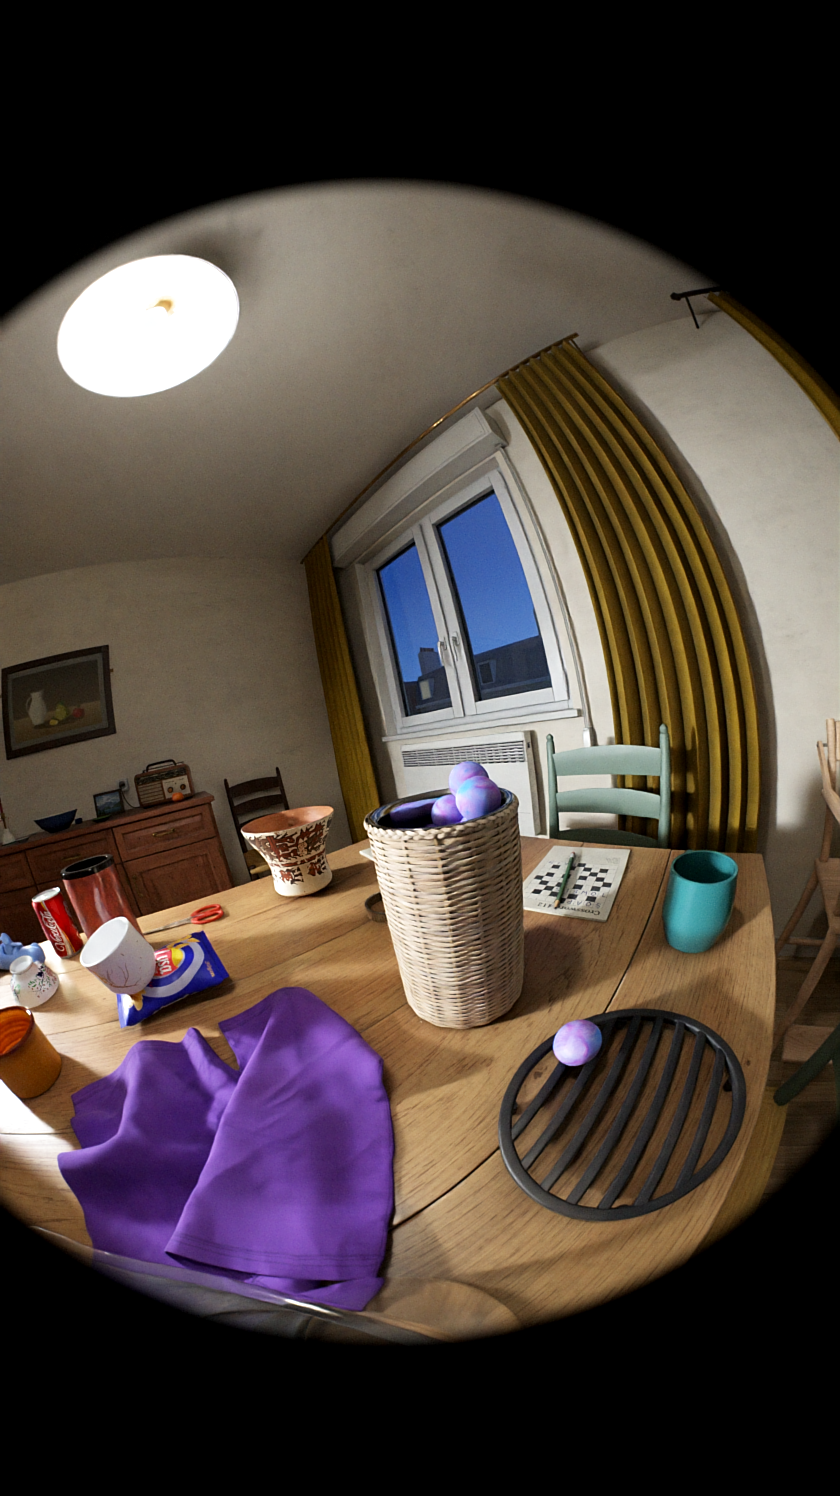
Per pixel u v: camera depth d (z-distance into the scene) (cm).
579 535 80.5
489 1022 22.6
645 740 82.9
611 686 88.0
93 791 145.9
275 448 108.0
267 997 30.0
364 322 44.0
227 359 48.6
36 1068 9.8
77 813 138.7
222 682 196.3
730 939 18.5
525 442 89.4
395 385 79.5
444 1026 23.2
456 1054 20.2
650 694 76.0
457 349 58.0
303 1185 8.4
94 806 145.8
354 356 61.1
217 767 193.7
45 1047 12.8
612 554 71.2
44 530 84.8
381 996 29.5
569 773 88.6
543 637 121.6
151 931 45.6
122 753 157.9
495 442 94.5
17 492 50.9
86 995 26.3
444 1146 11.6
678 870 25.3
